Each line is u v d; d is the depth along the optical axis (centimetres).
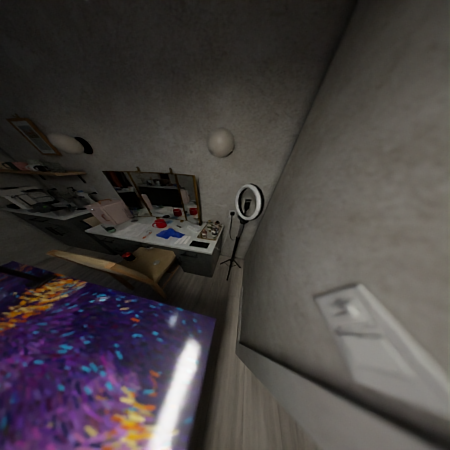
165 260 98.7
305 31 37.3
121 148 79.1
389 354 12.0
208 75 48.1
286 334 30.4
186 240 89.1
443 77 13.1
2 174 106.5
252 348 51.9
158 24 42.1
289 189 50.9
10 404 21.8
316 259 25.9
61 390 23.3
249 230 111.0
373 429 11.5
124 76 53.6
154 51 46.6
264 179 73.7
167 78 51.2
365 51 25.4
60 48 51.6
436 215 11.5
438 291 10.5
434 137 12.8
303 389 20.3
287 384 24.3
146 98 57.6
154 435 19.7
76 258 54.5
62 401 22.2
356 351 14.5
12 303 36.9
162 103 57.6
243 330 74.2
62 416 20.9
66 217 95.9
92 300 38.3
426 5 16.2
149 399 22.6
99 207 90.3
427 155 13.0
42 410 21.4
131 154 80.7
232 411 59.1
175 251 92.2
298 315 27.6
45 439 19.2
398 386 11.1
